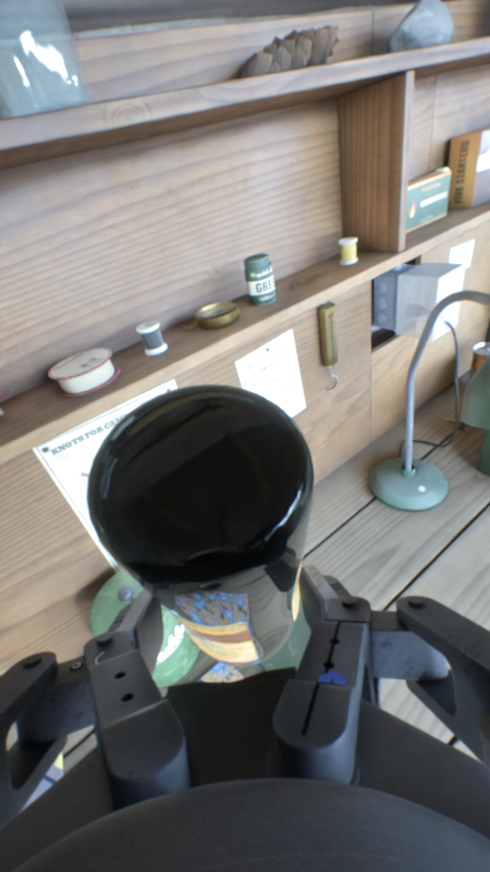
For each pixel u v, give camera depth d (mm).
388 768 58
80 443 474
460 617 97
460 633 90
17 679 95
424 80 557
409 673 103
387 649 104
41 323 396
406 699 490
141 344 453
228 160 439
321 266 556
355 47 474
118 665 86
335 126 502
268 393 631
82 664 107
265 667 529
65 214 370
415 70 430
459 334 935
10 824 57
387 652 104
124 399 370
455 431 785
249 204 476
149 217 415
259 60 374
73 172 360
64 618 574
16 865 51
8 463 434
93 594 588
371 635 106
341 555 679
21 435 330
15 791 83
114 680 81
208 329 442
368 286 669
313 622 135
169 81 375
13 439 327
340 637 86
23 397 400
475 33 577
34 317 390
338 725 57
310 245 558
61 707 99
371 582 626
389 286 688
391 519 717
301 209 524
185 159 412
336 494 796
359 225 553
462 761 58
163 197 415
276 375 625
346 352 708
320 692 65
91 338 431
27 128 251
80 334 423
